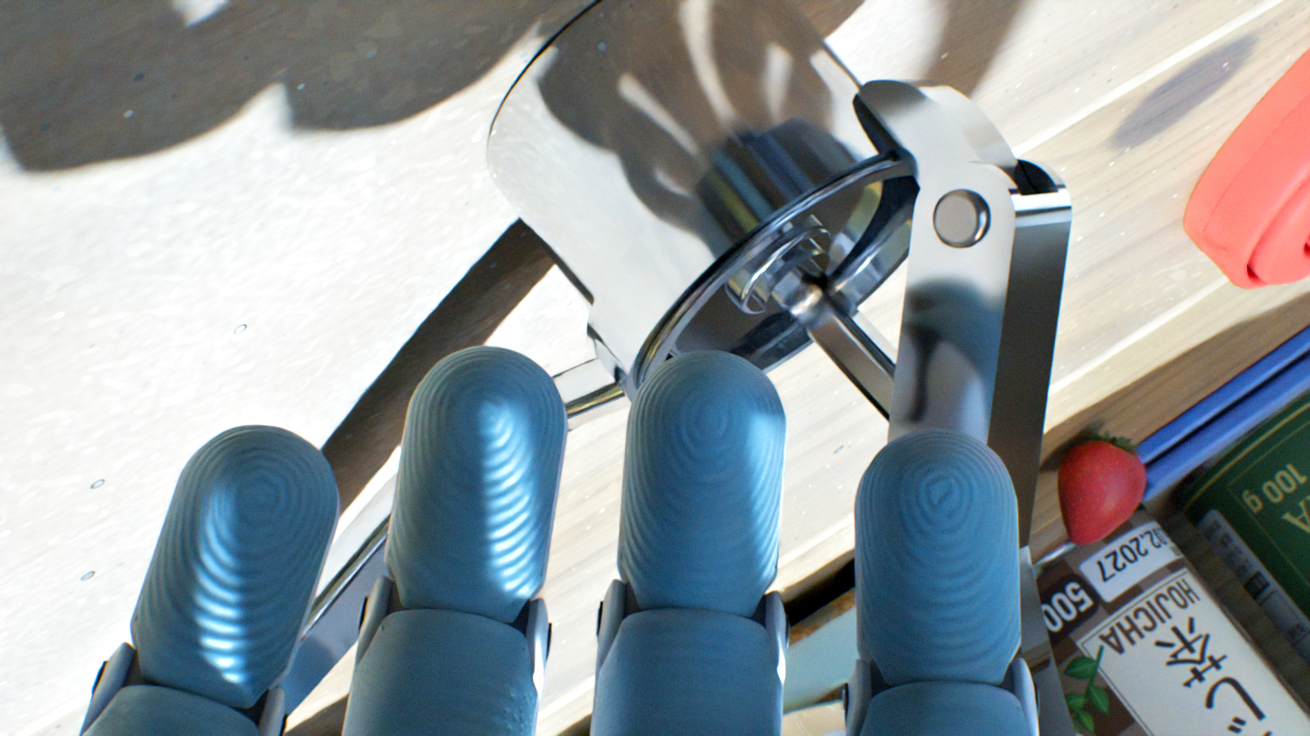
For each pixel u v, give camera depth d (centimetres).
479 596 16.8
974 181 19.0
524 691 16.8
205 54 17.0
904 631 17.2
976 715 16.8
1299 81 37.7
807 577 48.4
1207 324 52.8
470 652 16.5
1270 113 38.3
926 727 16.8
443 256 22.8
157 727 14.8
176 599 15.1
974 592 17.2
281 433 15.6
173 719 14.8
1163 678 66.7
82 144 17.0
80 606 24.5
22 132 16.4
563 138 20.2
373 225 21.2
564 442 17.6
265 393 22.9
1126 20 30.1
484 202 22.3
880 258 22.3
